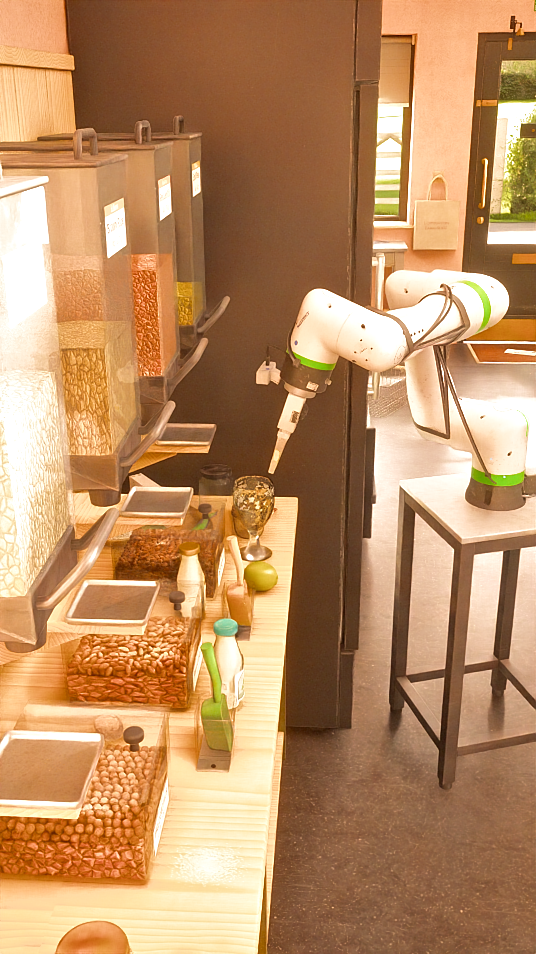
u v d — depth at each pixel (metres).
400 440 5.110
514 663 3.103
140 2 2.039
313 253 2.214
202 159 2.152
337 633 2.600
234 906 1.184
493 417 2.349
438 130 6.510
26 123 1.754
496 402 5.719
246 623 1.781
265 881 1.817
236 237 2.213
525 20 6.215
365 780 2.582
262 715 1.548
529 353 6.753
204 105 2.108
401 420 5.423
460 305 1.955
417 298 2.161
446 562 3.776
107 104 2.122
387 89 6.581
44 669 1.679
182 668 1.541
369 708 2.884
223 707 1.469
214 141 2.135
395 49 6.486
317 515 2.469
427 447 5.005
